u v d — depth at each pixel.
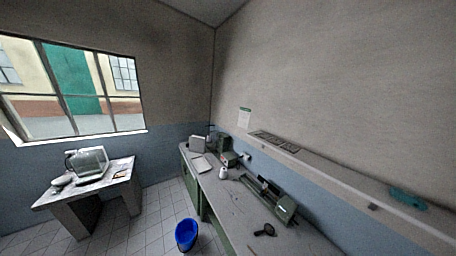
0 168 0.965
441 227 0.342
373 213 0.584
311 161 0.687
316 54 0.716
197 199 1.396
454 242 0.309
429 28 0.400
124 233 1.294
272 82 1.020
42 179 1.155
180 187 2.047
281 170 1.055
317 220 0.831
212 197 1.031
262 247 0.704
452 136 0.391
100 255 1.093
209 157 1.667
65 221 1.036
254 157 1.347
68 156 1.159
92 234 1.242
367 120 0.569
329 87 0.685
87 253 1.093
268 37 0.986
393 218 0.528
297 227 0.838
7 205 1.063
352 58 0.584
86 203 1.247
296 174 0.936
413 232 0.483
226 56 1.553
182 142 2.032
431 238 0.447
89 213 1.265
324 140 0.743
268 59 1.020
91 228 1.252
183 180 2.217
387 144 0.522
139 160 1.729
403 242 0.509
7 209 1.072
